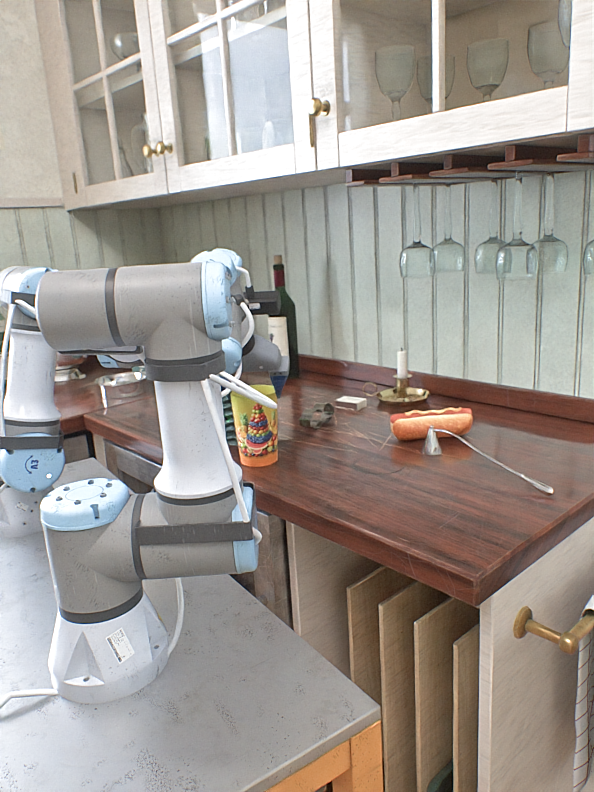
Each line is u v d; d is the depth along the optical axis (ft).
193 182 4.690
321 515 2.914
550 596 2.801
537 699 2.878
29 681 2.246
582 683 2.801
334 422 4.229
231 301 2.047
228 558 2.067
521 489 3.026
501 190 4.057
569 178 3.717
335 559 3.601
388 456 3.558
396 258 4.795
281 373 3.255
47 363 3.008
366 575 3.817
